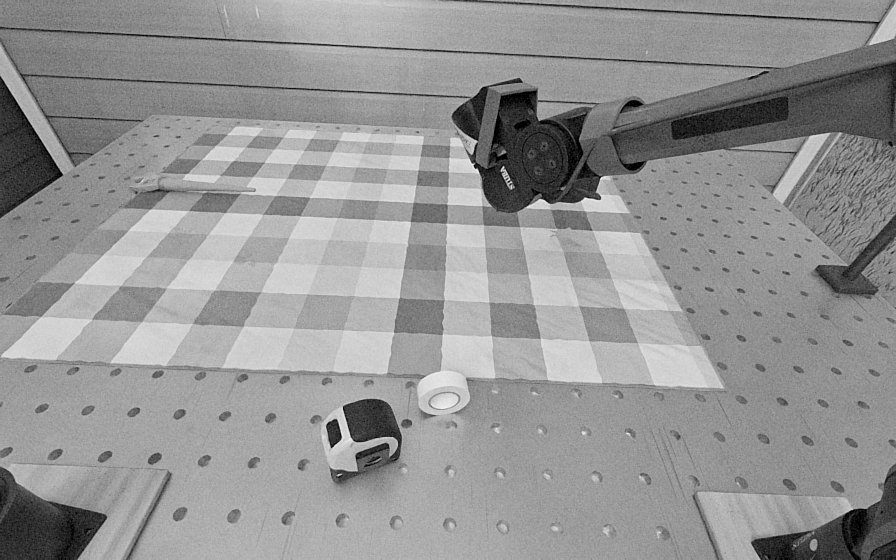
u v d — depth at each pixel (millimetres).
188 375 499
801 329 600
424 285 634
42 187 1911
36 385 481
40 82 1240
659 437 466
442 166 924
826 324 610
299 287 619
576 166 337
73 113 1300
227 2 1097
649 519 402
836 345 580
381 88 1236
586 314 603
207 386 489
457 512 399
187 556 364
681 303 630
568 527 394
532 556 375
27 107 1279
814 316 621
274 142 977
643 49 1155
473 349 546
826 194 2374
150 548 367
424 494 410
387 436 390
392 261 673
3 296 581
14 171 1782
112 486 394
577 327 583
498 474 440
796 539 369
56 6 1109
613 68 1189
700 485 428
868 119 204
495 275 658
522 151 361
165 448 433
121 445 433
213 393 483
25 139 1821
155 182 790
